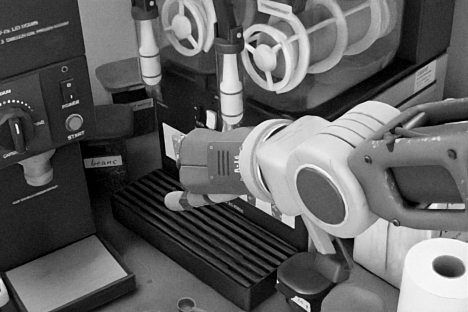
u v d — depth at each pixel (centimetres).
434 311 85.3
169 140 134.8
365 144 39.9
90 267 118.1
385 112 44.8
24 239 117.3
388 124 41.0
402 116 41.2
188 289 118.7
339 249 125.9
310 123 50.7
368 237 116.7
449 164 34.6
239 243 120.8
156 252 127.1
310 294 106.1
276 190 49.3
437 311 85.1
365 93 112.2
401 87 119.8
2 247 115.3
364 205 41.9
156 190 134.7
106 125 136.6
